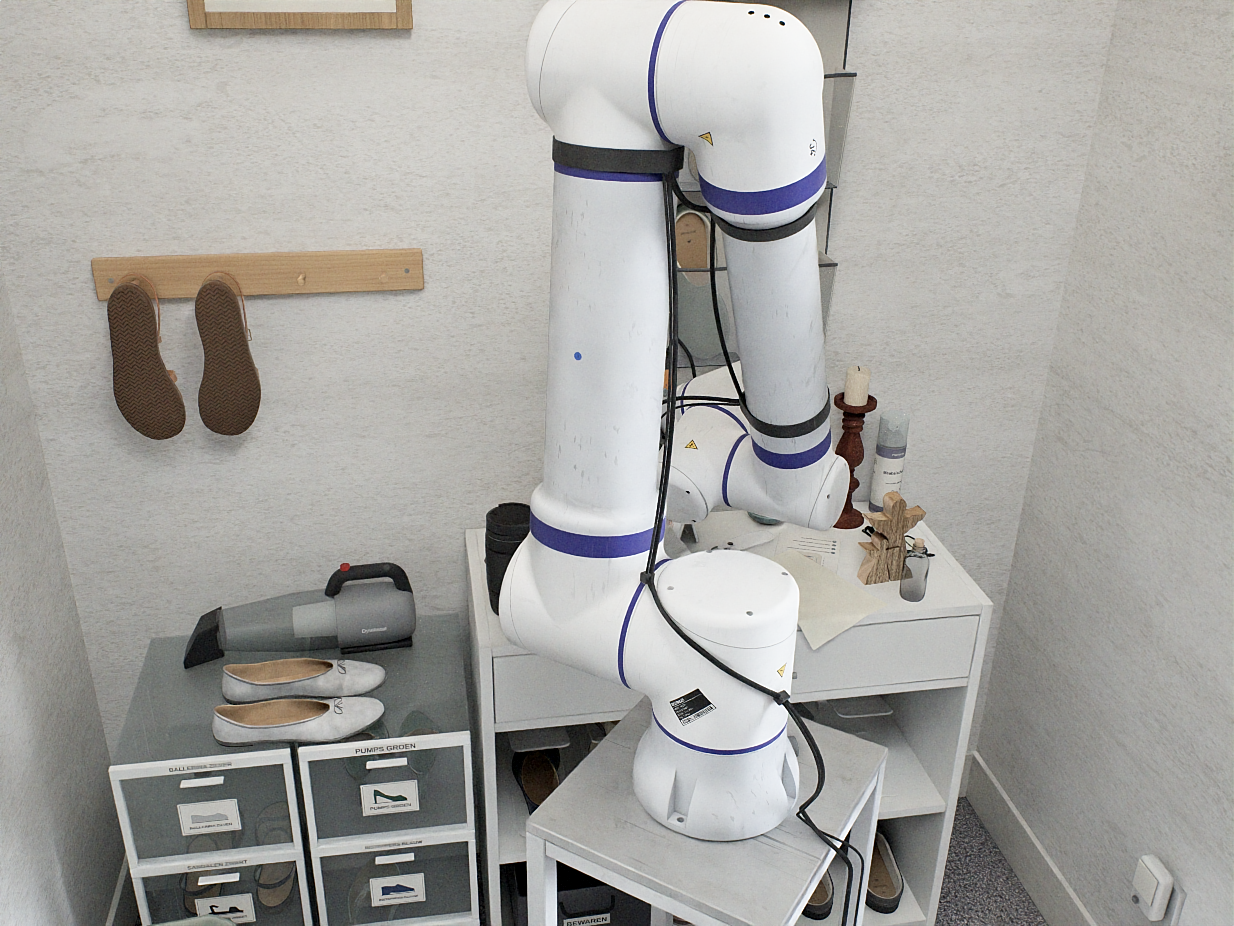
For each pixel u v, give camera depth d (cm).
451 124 172.0
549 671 172.0
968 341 203.0
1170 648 178.5
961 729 191.4
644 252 118.2
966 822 242.3
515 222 180.0
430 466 195.2
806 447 139.3
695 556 132.6
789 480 143.2
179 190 169.3
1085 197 193.6
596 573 129.3
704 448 151.8
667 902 126.6
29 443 176.4
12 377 170.8
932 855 205.7
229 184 170.2
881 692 185.5
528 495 200.8
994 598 228.8
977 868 230.7
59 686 183.4
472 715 218.8
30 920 164.5
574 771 141.6
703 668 124.2
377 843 182.5
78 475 185.1
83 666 196.5
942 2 177.0
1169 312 173.9
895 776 204.9
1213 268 163.7
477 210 178.2
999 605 229.7
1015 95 185.3
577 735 213.5
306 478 192.2
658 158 114.4
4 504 164.4
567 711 175.8
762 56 103.8
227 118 166.2
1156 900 179.6
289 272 175.5
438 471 195.9
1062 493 206.1
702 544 196.5
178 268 172.4
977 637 183.6
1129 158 181.2
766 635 122.7
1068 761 209.6
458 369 188.7
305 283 176.7
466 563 202.0
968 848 235.5
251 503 192.4
